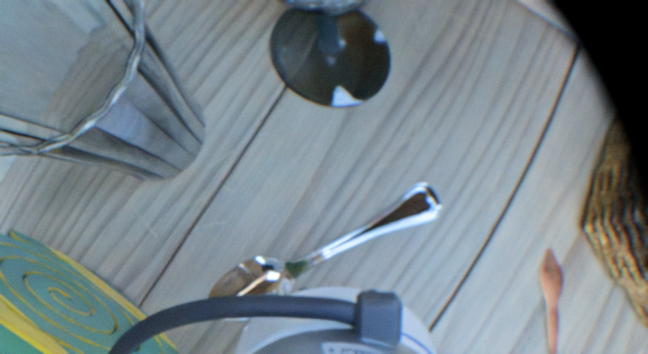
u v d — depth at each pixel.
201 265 0.290
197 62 0.273
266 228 0.270
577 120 0.165
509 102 0.188
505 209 0.206
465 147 0.208
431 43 0.205
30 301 0.220
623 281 0.154
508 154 0.195
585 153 0.167
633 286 0.145
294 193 0.260
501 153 0.197
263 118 0.263
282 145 0.259
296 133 0.254
